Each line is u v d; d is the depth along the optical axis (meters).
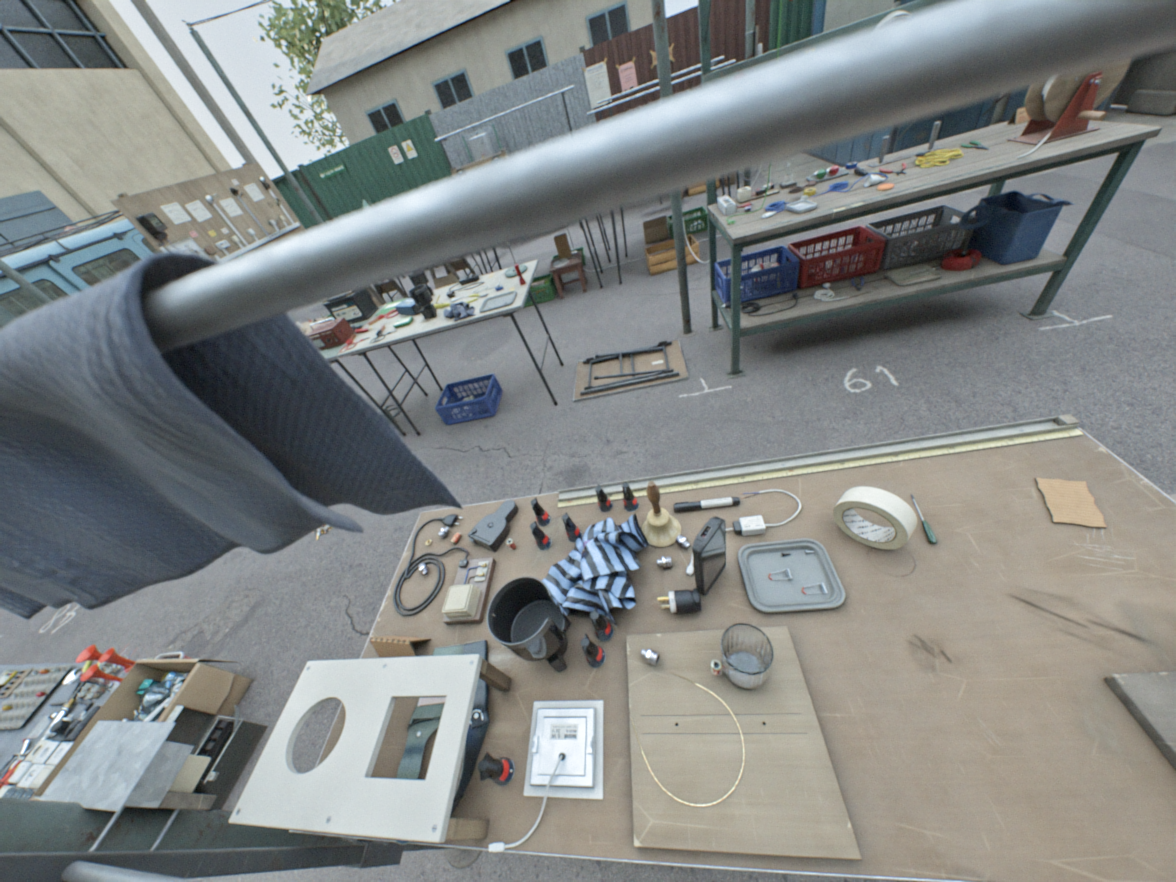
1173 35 0.062
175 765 0.483
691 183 0.082
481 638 0.738
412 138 5.690
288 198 6.367
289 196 6.329
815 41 1.648
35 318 0.106
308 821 0.489
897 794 0.451
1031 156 1.476
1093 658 0.484
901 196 1.559
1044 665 0.493
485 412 2.687
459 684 0.561
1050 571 0.561
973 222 1.869
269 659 1.743
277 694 1.608
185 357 0.138
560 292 3.773
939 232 1.914
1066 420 0.698
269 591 2.056
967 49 0.063
